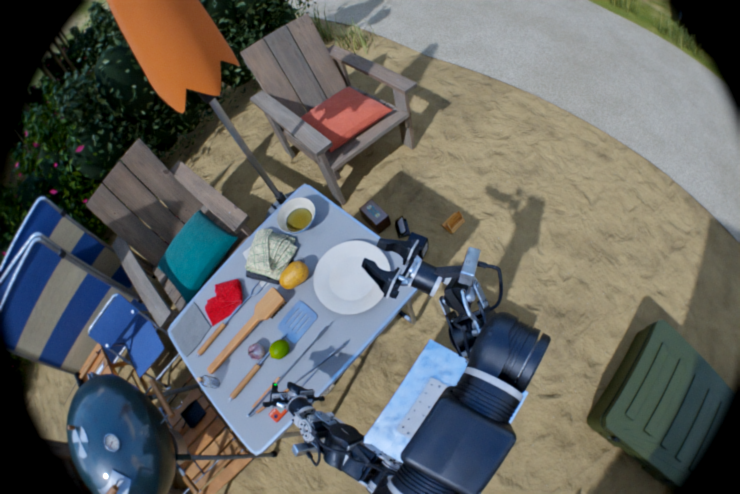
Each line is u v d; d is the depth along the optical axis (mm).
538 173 1946
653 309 1454
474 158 2062
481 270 1749
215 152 2514
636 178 1812
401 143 2204
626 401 1102
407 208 1980
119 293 1552
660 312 1435
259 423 936
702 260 1477
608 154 1924
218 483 1273
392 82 1699
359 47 2830
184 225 1696
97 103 1728
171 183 1702
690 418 951
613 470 1144
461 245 1831
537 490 1208
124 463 706
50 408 1740
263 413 949
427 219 1931
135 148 1476
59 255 1107
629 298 1517
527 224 1816
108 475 661
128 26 638
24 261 929
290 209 1215
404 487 375
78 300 1315
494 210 1886
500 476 1285
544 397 1413
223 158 2459
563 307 1585
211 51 877
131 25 639
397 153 2173
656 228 1645
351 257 1123
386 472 536
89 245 1523
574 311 1564
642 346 1239
